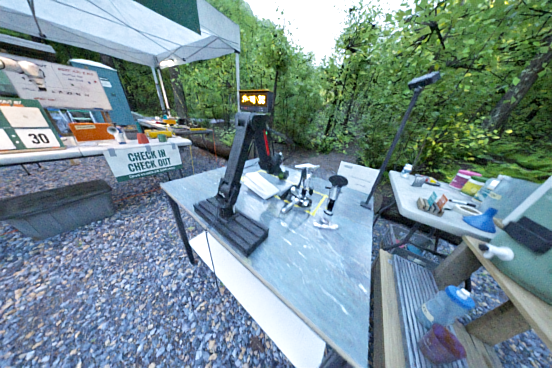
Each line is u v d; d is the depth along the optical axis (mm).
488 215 675
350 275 431
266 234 515
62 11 2077
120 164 1324
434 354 453
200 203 615
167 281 1004
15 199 1169
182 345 750
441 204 755
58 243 1187
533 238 434
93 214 1392
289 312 741
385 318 593
